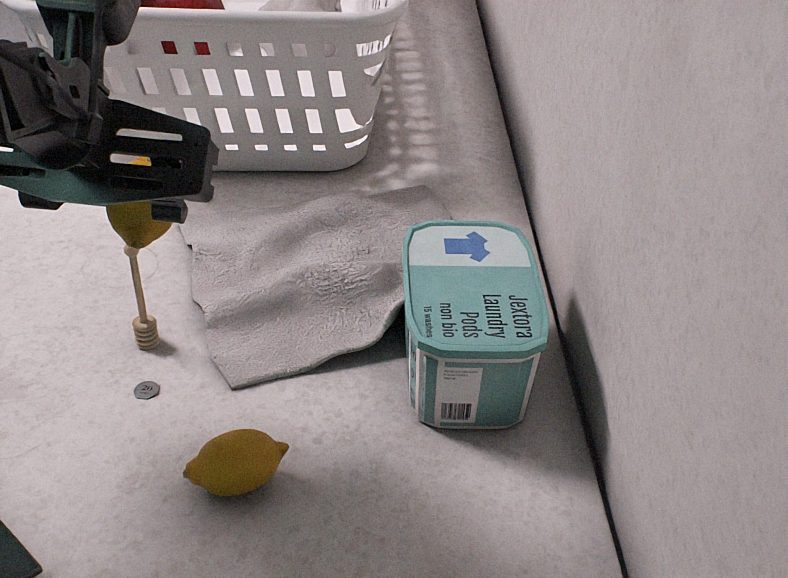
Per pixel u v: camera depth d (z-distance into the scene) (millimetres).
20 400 796
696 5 573
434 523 712
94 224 994
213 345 847
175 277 930
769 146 471
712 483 538
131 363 834
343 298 898
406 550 693
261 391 812
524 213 1042
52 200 576
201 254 939
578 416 804
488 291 775
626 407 696
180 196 572
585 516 723
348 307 895
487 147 1152
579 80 848
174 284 922
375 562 684
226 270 933
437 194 1066
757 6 490
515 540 704
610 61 751
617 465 719
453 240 829
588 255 806
